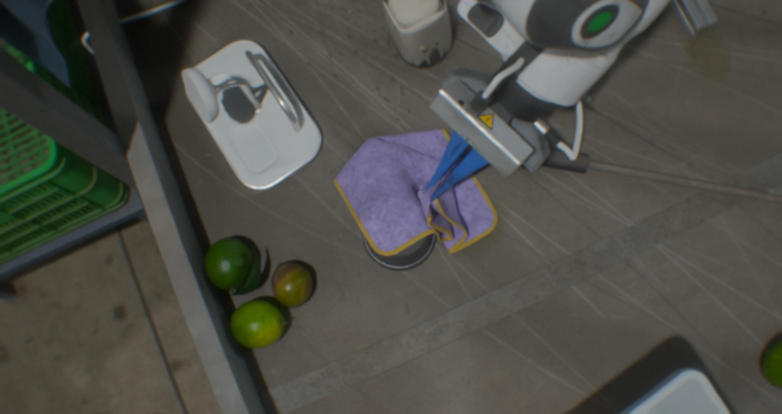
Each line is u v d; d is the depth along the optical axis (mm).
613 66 807
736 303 747
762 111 792
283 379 742
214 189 786
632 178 779
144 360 1445
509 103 590
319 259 768
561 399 731
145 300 1474
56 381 1438
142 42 827
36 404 1429
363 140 794
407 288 759
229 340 722
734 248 759
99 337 1457
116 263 1490
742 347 736
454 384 737
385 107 802
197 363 1442
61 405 1428
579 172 768
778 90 797
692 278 754
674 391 618
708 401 581
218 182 788
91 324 1463
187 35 827
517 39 549
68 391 1434
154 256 1491
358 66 813
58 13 1313
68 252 1497
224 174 790
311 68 814
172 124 804
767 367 700
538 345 743
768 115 791
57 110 568
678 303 749
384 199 725
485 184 781
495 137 557
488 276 760
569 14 434
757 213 767
